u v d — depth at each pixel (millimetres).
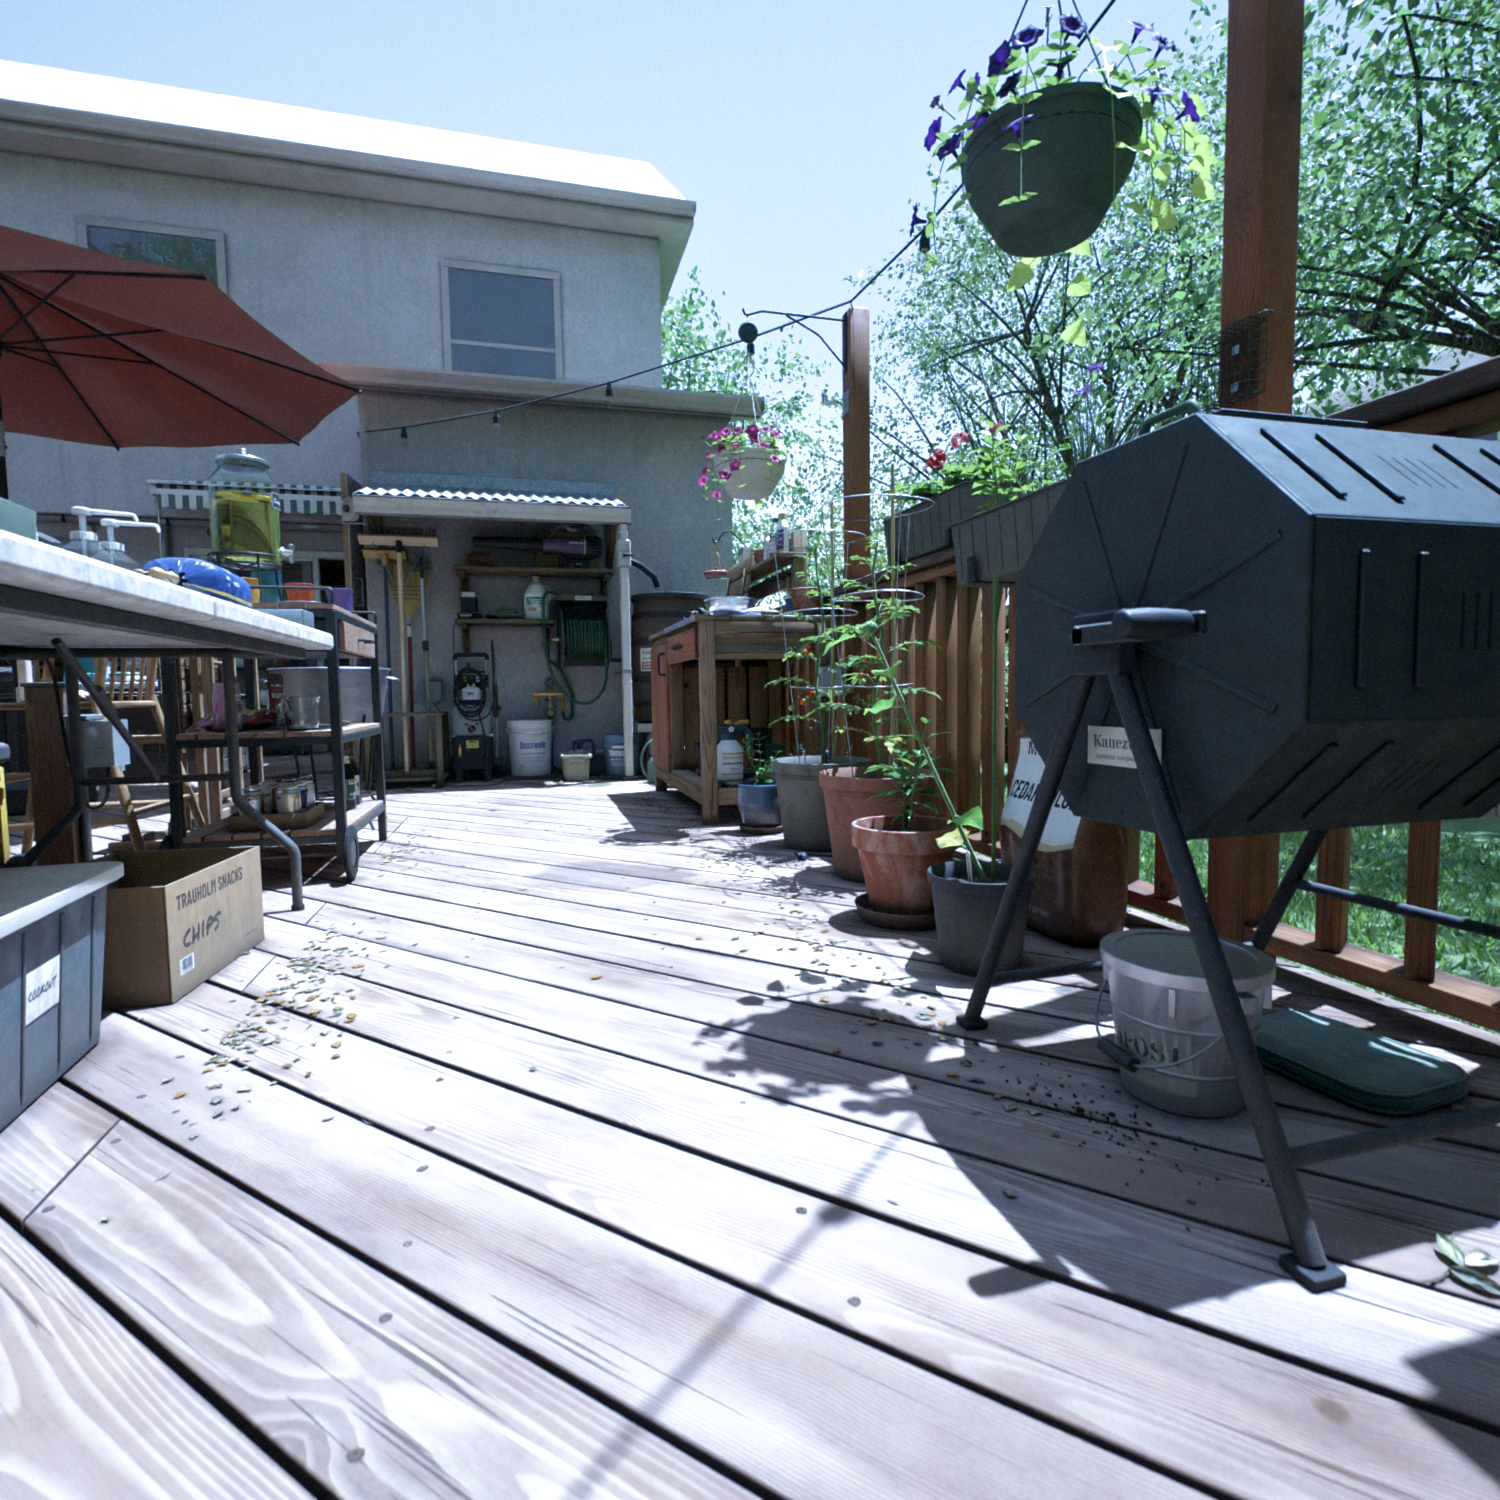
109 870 1292
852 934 1845
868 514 3401
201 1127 1056
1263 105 1485
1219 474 875
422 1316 728
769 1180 936
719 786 3423
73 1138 1033
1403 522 808
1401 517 810
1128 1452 591
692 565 5877
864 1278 768
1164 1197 881
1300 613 789
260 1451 600
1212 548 887
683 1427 613
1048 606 1166
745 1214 865
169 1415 631
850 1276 770
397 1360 681
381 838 3140
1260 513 828
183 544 7824
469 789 4839
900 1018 1370
